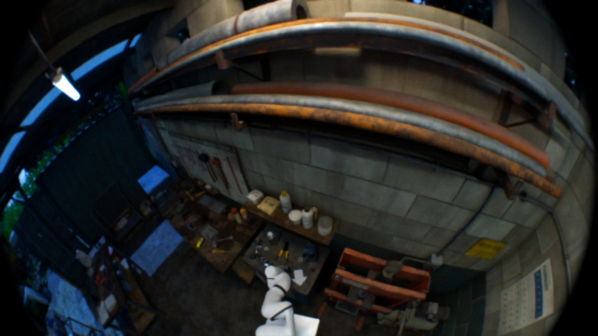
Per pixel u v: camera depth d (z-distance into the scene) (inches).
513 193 9.06
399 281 51.59
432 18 11.31
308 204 47.81
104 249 54.92
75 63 16.51
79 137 61.76
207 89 32.02
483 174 18.21
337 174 35.91
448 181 23.26
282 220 46.24
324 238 40.78
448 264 33.52
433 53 10.42
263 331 21.06
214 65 33.18
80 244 63.42
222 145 48.55
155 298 65.65
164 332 50.03
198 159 62.32
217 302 70.14
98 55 27.03
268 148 41.66
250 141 43.29
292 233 64.99
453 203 24.59
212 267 86.65
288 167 42.21
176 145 70.15
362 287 30.85
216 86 35.82
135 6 15.69
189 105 32.38
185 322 58.20
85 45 14.43
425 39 9.07
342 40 14.33
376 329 53.39
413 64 16.97
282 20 16.31
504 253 19.68
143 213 118.91
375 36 12.48
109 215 97.01
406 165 26.59
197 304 67.88
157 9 21.24
